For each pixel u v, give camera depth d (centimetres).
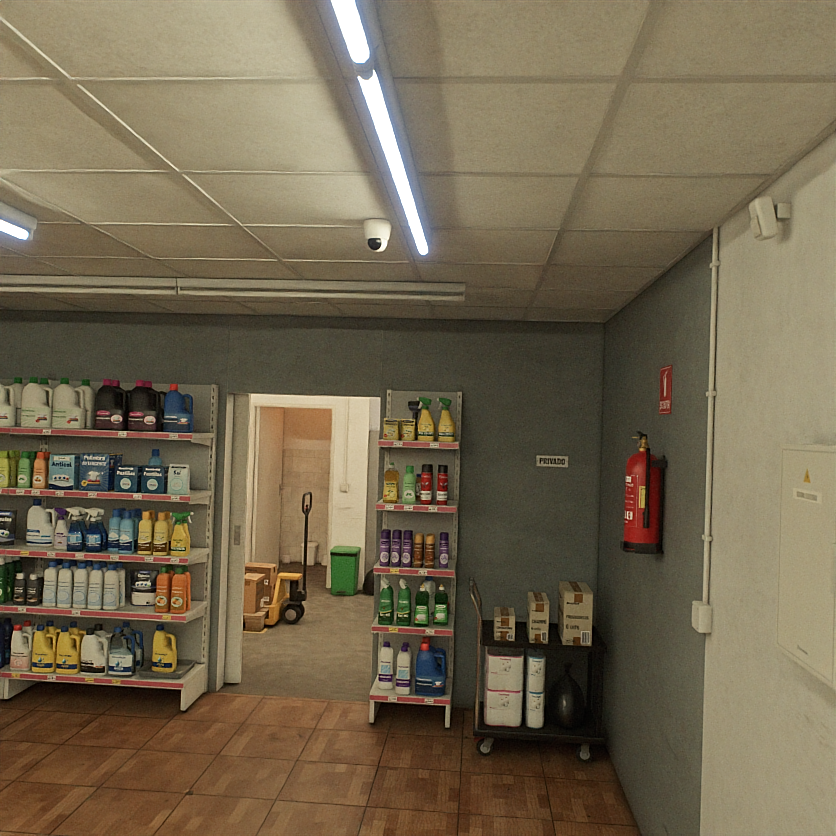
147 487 484.5
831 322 178.5
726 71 154.0
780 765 199.5
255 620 675.2
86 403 501.2
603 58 150.2
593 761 432.2
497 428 509.9
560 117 179.1
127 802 369.1
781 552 184.1
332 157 211.0
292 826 352.1
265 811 364.9
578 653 503.4
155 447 521.7
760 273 225.3
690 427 294.4
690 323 299.1
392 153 181.3
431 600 486.2
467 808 374.2
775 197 215.5
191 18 140.4
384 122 163.6
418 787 394.3
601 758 436.7
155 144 205.5
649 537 327.8
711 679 258.9
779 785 199.8
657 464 326.8
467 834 350.2
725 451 251.9
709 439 264.5
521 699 437.6
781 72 153.5
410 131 190.7
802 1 128.4
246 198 253.1
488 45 146.6
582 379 506.0
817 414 184.4
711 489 264.4
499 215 263.1
